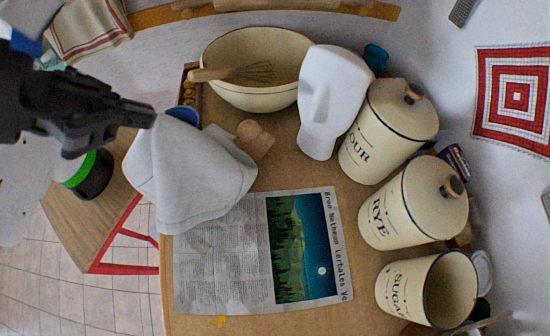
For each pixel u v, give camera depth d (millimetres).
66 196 384
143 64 480
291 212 351
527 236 172
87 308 839
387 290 249
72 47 297
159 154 207
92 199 388
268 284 293
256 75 493
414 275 207
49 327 681
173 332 244
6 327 523
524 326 129
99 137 115
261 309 274
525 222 179
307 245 325
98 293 908
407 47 426
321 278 299
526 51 138
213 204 296
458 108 318
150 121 176
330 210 354
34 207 227
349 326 260
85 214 369
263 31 432
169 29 410
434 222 188
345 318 267
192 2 322
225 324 259
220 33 456
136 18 342
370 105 255
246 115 448
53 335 660
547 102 127
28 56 60
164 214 249
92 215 370
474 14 209
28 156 200
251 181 306
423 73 398
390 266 286
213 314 265
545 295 113
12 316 598
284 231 335
